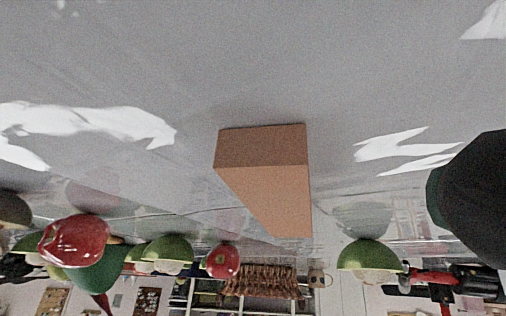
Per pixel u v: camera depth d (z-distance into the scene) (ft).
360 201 0.808
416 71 0.322
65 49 0.323
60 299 9.548
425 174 0.598
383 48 0.295
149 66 0.341
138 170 0.680
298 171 0.422
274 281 3.499
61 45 0.318
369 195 0.752
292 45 0.298
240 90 0.373
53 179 0.780
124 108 0.430
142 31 0.293
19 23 0.293
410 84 0.343
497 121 0.404
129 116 0.451
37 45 0.320
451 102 0.370
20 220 0.868
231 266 1.644
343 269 1.351
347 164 0.574
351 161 0.559
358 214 0.948
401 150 0.503
